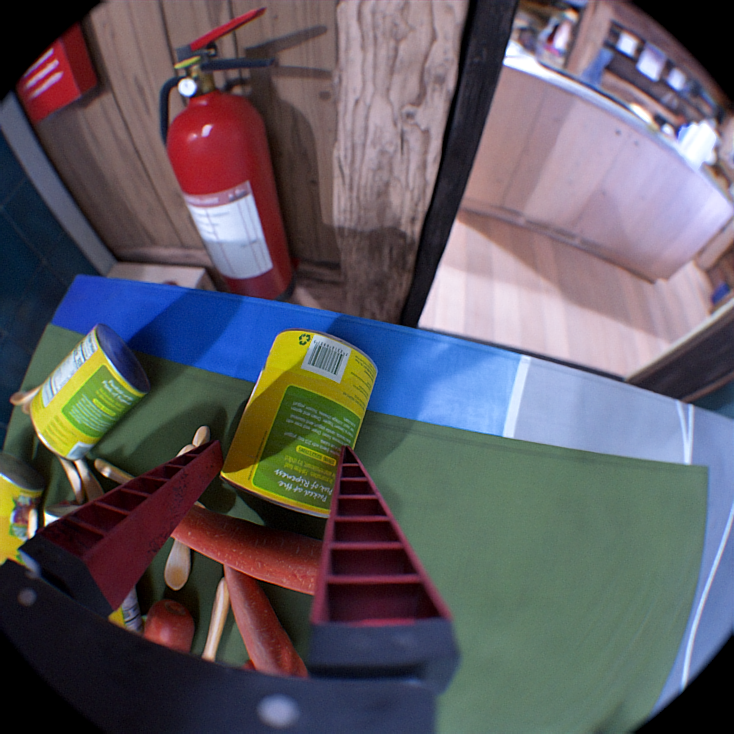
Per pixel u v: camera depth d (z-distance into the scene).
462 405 0.256
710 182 0.714
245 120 0.293
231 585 0.168
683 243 1.126
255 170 0.359
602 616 0.173
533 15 2.468
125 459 0.220
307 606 0.187
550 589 0.191
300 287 0.820
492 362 0.273
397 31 0.231
